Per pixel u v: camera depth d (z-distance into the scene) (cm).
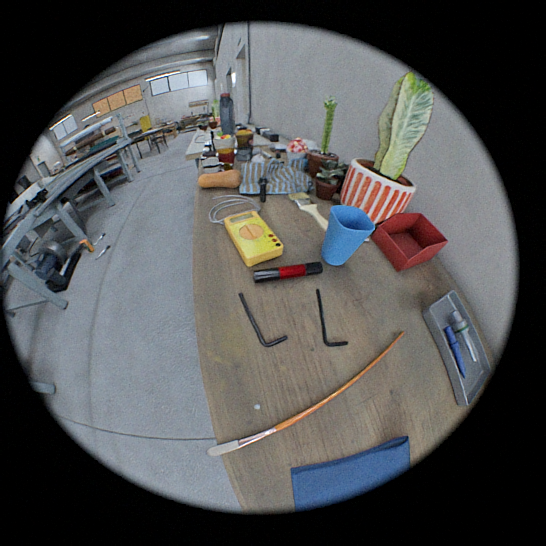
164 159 344.2
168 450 53.2
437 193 26.4
